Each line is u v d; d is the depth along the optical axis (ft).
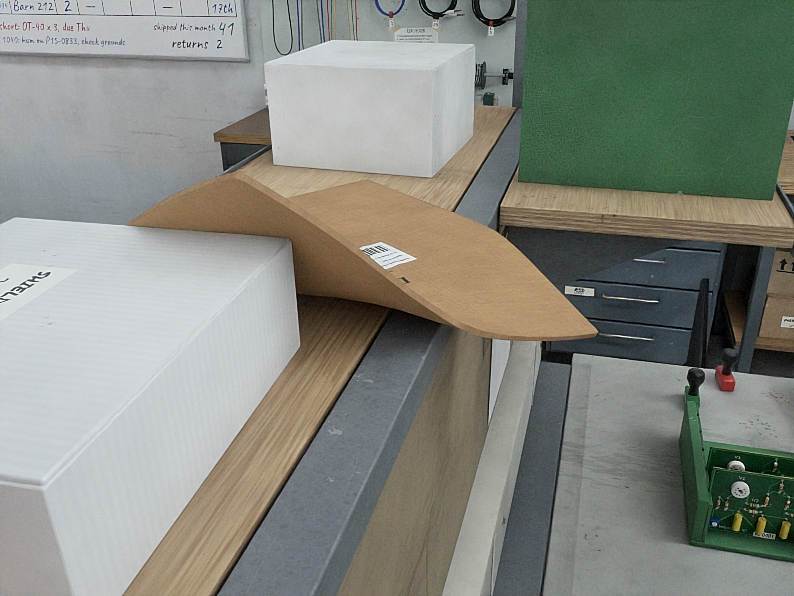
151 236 1.546
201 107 11.680
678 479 3.512
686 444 3.503
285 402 1.450
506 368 3.707
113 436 0.972
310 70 2.733
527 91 2.565
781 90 2.343
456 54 2.902
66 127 12.477
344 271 1.558
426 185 2.686
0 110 12.672
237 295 1.305
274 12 10.662
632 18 2.377
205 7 10.941
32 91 12.349
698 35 2.344
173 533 1.135
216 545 1.112
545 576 2.996
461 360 2.331
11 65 12.241
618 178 2.602
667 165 2.537
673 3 2.326
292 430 1.368
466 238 2.181
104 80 11.918
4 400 0.997
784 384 4.234
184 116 11.824
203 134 11.873
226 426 1.306
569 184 2.660
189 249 1.479
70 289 1.314
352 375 1.570
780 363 10.075
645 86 2.451
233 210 1.459
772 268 9.063
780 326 9.234
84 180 12.839
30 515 0.871
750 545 3.094
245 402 1.378
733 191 2.512
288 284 1.539
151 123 12.030
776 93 2.350
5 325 1.193
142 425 1.039
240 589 1.040
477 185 2.690
